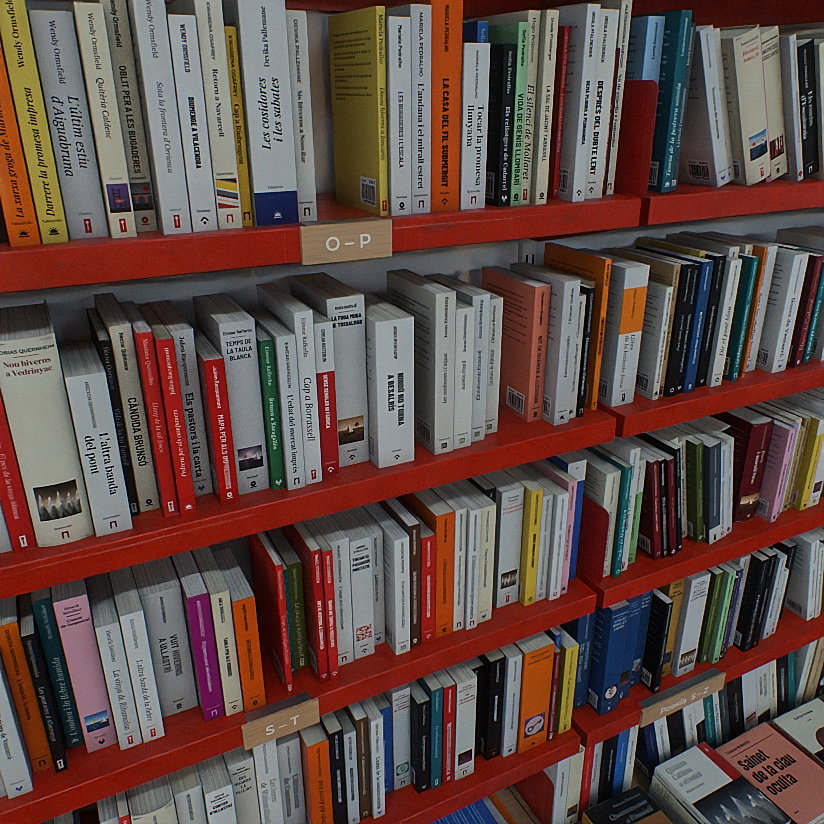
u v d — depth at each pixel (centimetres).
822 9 127.4
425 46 76.2
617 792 154.7
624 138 96.5
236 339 78.8
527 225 86.7
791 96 102.4
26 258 64.1
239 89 70.3
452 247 111.9
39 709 84.2
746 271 111.7
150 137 67.6
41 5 78.8
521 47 81.0
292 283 93.1
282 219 75.5
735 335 115.6
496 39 83.9
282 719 94.9
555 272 100.1
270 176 73.5
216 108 69.2
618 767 151.5
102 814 93.9
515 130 84.2
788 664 170.0
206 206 71.5
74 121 65.2
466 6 98.5
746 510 135.5
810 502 140.6
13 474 72.2
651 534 123.2
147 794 96.3
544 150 86.2
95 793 86.5
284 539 100.5
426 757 116.3
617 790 154.5
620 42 89.5
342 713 109.6
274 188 74.1
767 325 120.6
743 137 100.8
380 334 84.8
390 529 99.4
